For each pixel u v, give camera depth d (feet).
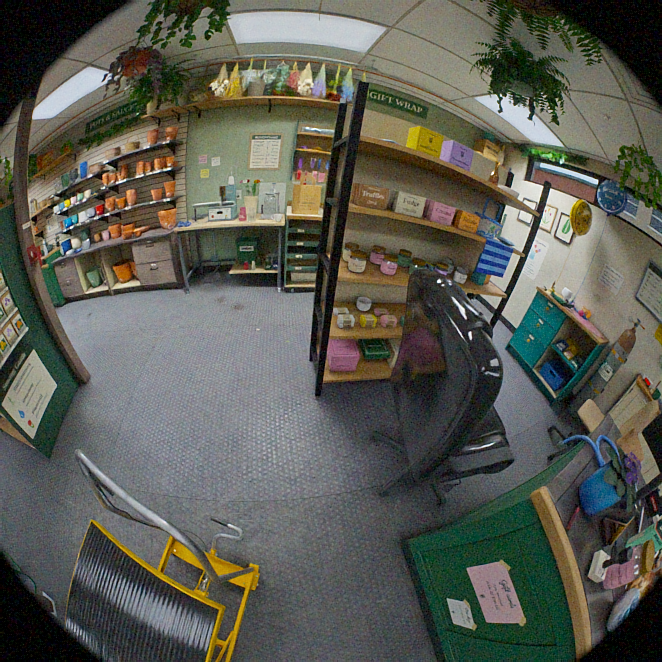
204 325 6.383
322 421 4.595
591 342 4.948
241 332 6.388
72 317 5.405
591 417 3.224
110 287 6.693
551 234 6.157
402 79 4.439
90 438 2.783
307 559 2.476
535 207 6.520
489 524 1.330
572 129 2.355
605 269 4.043
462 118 6.284
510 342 7.421
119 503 2.164
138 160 4.969
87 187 4.387
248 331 6.467
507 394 5.816
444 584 1.594
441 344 1.732
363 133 2.877
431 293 1.890
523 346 6.801
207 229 6.430
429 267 4.248
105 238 5.960
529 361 6.522
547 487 0.936
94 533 0.711
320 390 4.961
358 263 3.463
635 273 2.787
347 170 2.366
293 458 3.867
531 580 0.657
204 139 5.567
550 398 5.664
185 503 2.718
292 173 6.868
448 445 1.697
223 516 2.757
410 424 2.617
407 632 1.412
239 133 5.843
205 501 2.866
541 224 6.502
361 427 4.600
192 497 2.845
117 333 5.382
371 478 3.743
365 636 1.405
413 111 6.126
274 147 6.569
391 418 4.860
